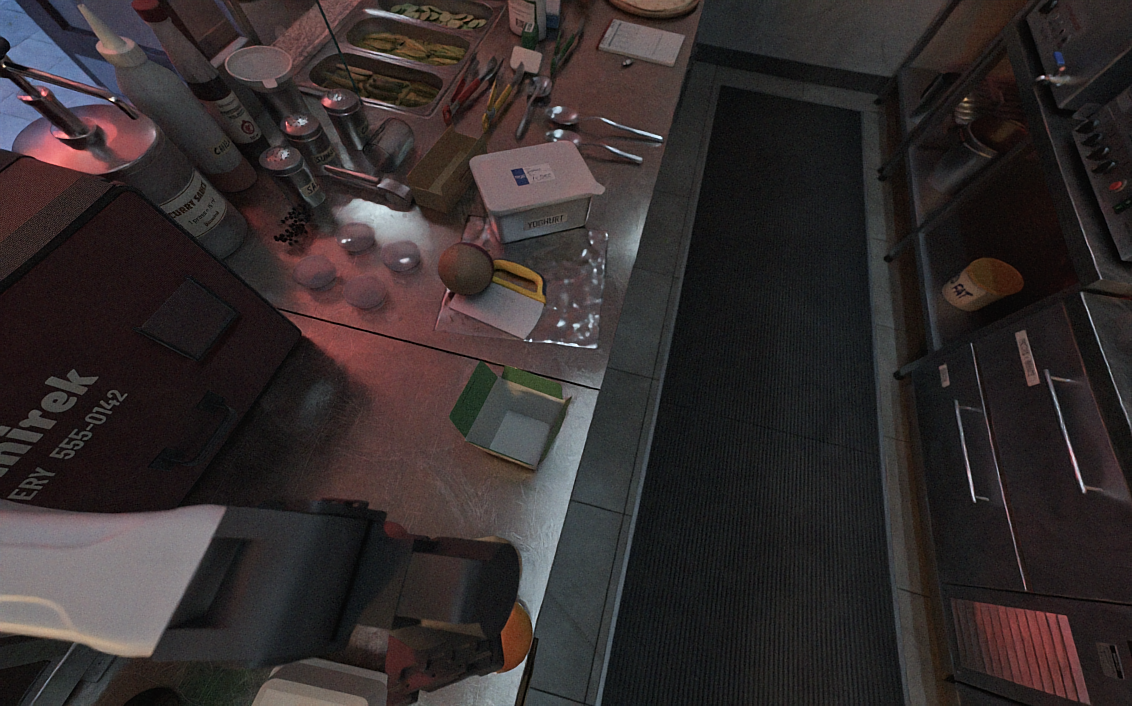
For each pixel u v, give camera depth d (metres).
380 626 0.237
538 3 1.020
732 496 1.484
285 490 0.570
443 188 0.762
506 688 0.489
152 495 0.510
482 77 0.978
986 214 1.922
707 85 2.597
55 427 0.403
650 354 1.721
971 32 2.325
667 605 1.320
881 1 2.288
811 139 2.423
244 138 0.808
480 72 1.022
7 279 0.349
